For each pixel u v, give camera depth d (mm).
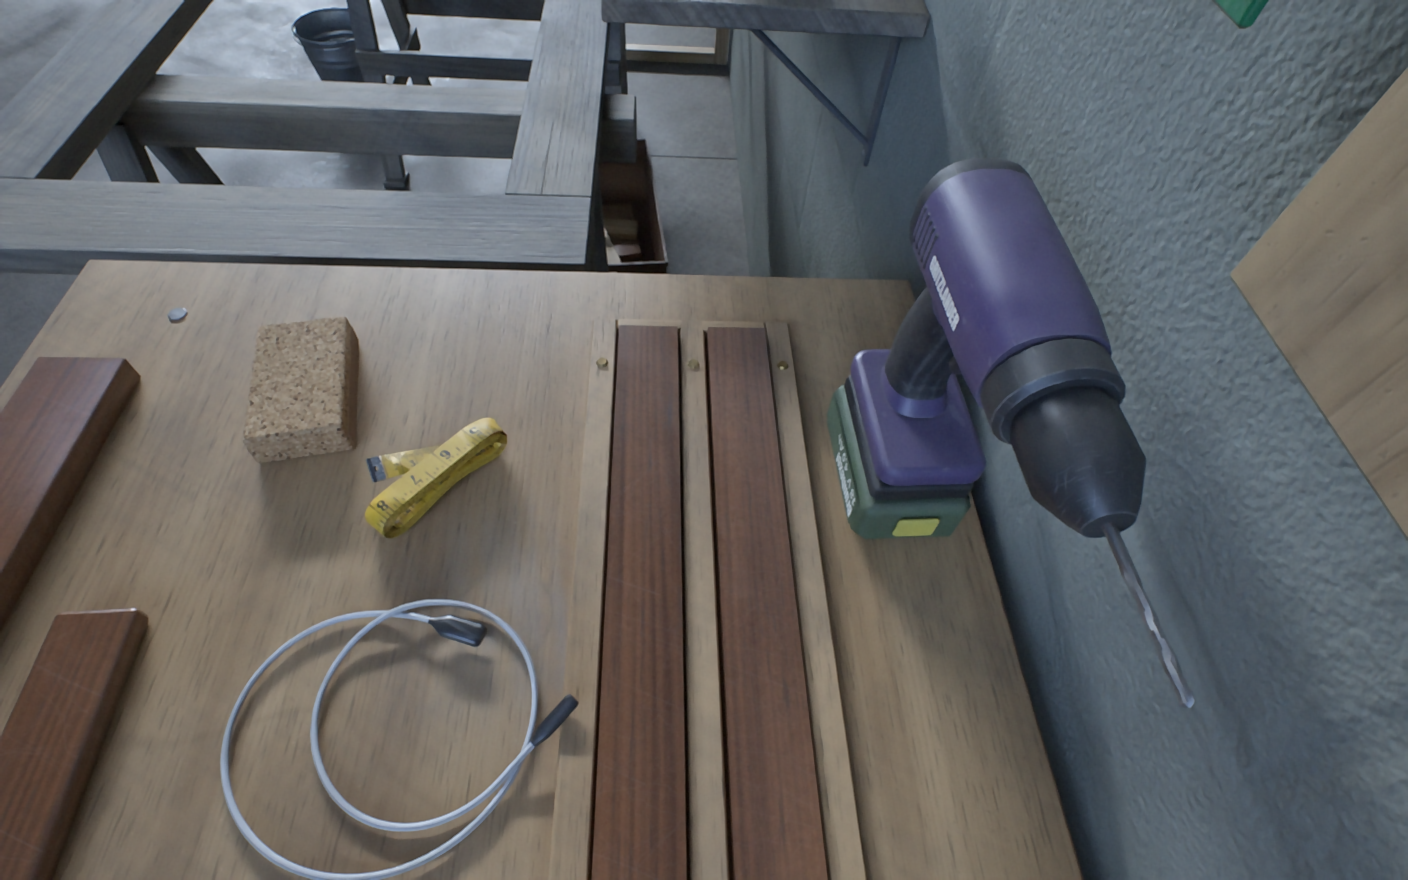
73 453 477
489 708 419
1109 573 403
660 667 422
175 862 366
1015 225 339
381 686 423
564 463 522
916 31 682
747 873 364
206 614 441
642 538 470
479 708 419
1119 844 393
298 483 498
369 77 1917
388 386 552
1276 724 295
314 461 509
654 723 403
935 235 364
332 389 511
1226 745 320
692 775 395
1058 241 338
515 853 378
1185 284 347
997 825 401
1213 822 327
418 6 2085
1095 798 414
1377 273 200
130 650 417
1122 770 391
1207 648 332
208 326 575
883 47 815
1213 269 330
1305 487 282
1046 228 341
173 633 433
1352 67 264
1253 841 305
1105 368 295
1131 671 384
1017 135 510
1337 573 269
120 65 956
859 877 371
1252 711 306
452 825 384
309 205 816
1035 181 485
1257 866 303
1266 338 301
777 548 473
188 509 481
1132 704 383
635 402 536
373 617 446
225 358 557
